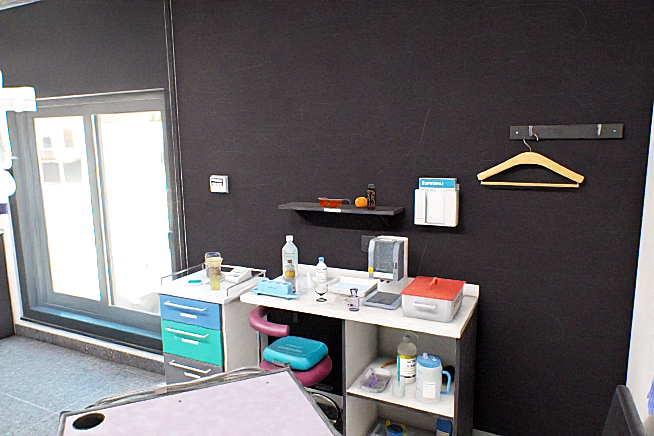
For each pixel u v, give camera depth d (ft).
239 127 9.343
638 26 6.252
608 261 6.828
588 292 7.007
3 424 9.486
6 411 9.948
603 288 6.910
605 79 6.506
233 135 9.437
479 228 7.570
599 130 6.408
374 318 6.905
